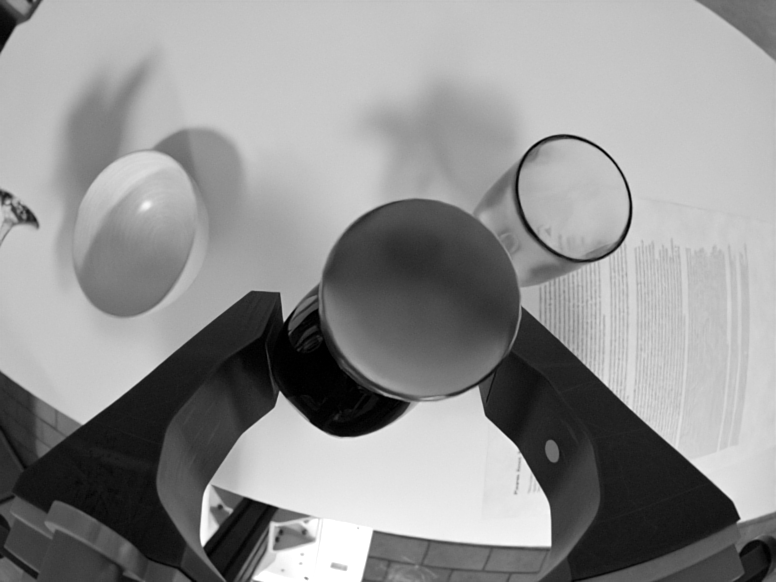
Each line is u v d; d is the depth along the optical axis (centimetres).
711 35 37.2
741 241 34.9
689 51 36.9
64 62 38.1
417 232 5.9
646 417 33.9
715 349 34.2
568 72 36.5
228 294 35.3
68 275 35.7
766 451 32.9
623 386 34.2
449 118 36.2
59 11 39.4
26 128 37.5
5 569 97.8
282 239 35.6
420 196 35.7
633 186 35.5
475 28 36.9
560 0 37.3
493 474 33.8
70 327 35.3
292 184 35.9
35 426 104.5
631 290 34.8
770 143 35.9
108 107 37.1
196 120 36.6
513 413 9.4
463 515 33.6
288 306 35.1
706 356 34.1
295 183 35.9
